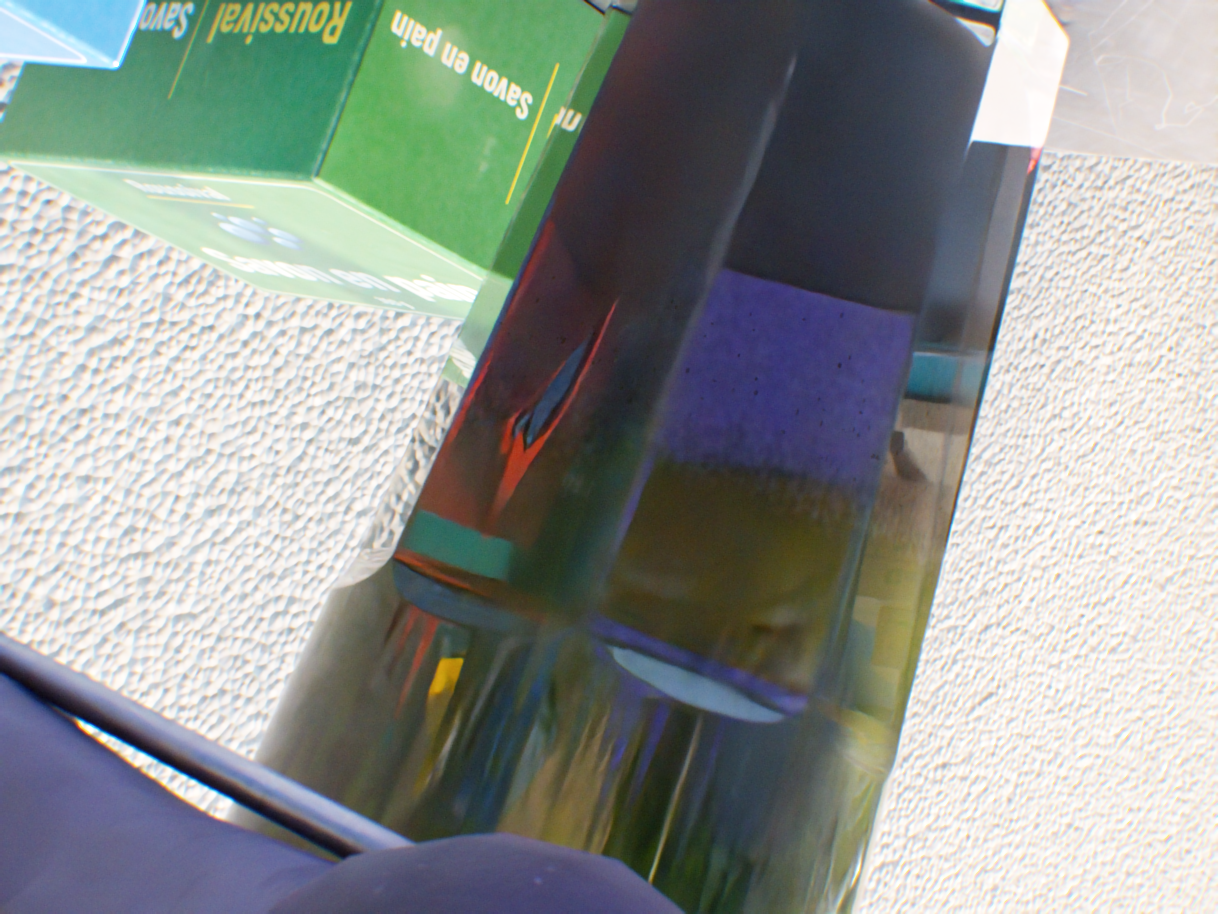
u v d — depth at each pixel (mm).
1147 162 705
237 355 477
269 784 102
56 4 288
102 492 458
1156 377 726
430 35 331
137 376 460
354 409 501
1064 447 695
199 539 477
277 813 101
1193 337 738
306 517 496
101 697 107
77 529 456
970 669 677
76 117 372
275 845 98
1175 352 732
